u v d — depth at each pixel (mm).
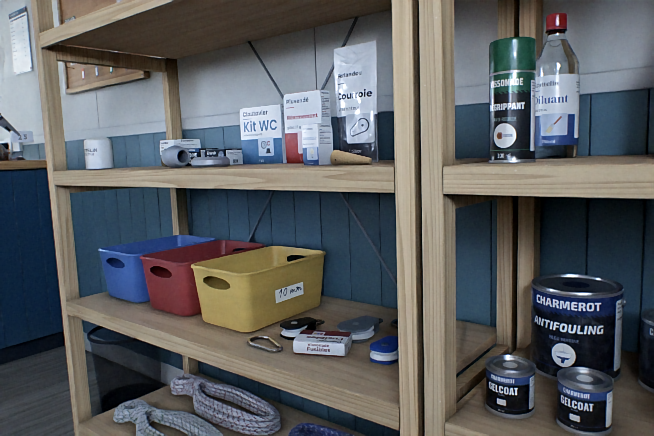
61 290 1544
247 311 1189
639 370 880
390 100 1305
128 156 2085
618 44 987
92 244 2357
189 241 1756
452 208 765
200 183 1074
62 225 1517
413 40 740
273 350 1074
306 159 1019
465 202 809
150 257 1448
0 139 2881
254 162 1391
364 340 1121
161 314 1370
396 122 769
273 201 1607
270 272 1223
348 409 895
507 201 1091
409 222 776
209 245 1605
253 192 1657
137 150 2040
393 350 999
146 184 1197
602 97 1012
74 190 1543
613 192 602
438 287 759
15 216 2334
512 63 731
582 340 871
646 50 961
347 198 1428
